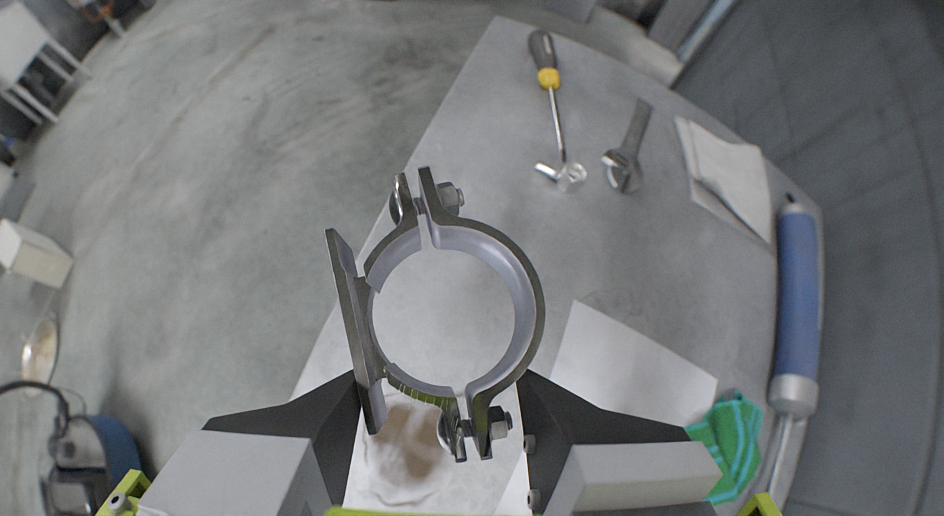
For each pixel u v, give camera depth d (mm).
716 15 629
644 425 69
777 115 285
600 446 63
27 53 1029
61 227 1462
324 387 114
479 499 287
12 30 839
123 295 1338
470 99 305
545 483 82
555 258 287
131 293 1330
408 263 306
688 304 263
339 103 1242
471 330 295
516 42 301
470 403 118
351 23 1273
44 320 1412
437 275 302
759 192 217
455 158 305
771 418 237
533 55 278
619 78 279
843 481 154
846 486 149
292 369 1201
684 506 55
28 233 1229
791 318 207
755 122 352
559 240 287
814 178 225
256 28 1364
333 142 1232
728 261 254
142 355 1301
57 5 1127
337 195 1214
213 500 66
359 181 1205
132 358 1309
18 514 1427
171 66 1438
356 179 1208
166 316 1292
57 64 1492
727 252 254
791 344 204
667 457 56
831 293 208
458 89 308
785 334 214
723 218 253
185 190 1322
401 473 297
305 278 1212
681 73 665
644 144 274
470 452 290
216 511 63
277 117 1280
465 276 298
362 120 1221
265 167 1268
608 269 279
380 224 311
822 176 209
